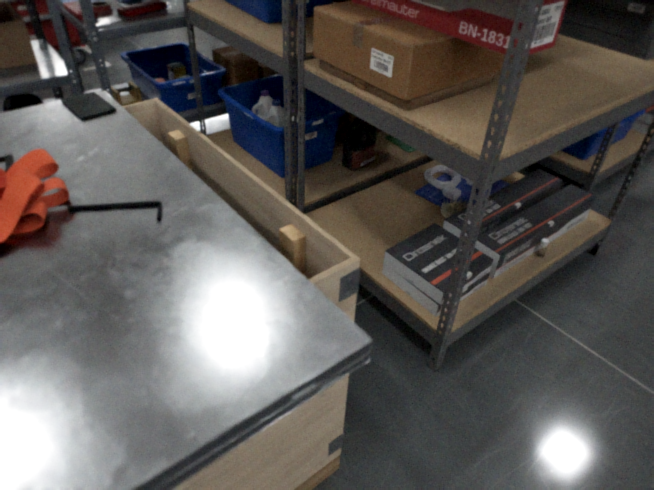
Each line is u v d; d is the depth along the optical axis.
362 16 1.699
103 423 0.701
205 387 0.752
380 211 2.449
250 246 1.009
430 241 2.071
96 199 1.115
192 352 0.801
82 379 0.755
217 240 1.020
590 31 2.738
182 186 1.167
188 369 0.776
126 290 0.902
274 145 2.529
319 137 2.630
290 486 1.486
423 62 1.549
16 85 2.390
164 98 2.881
